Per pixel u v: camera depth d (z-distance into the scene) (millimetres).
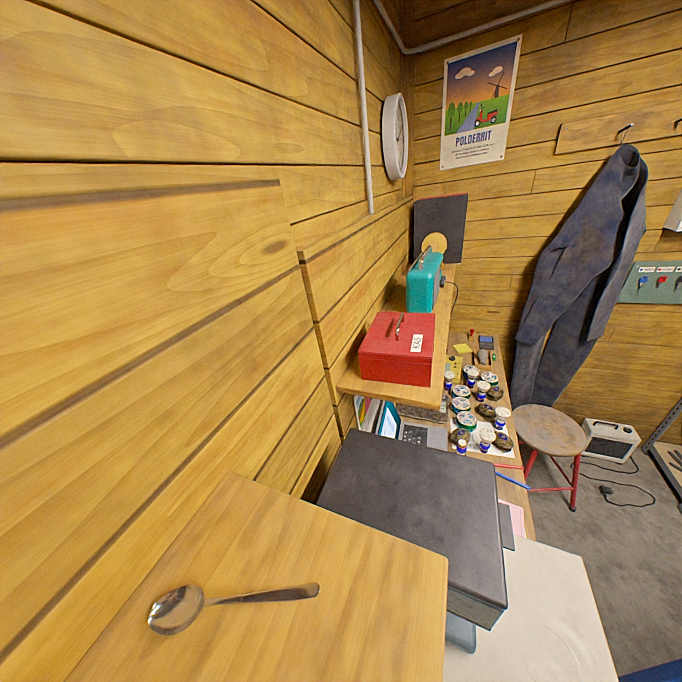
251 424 345
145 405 220
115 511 206
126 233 196
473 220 1274
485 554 330
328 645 182
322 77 519
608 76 895
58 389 169
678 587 1076
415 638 179
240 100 340
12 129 173
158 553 242
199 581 223
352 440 504
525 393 1634
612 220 970
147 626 203
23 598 163
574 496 1306
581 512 1343
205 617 203
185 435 257
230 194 280
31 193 151
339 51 572
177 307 238
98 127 212
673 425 1444
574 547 1229
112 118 220
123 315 199
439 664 169
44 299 160
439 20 969
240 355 315
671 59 832
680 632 978
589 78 912
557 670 433
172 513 251
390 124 853
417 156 1218
